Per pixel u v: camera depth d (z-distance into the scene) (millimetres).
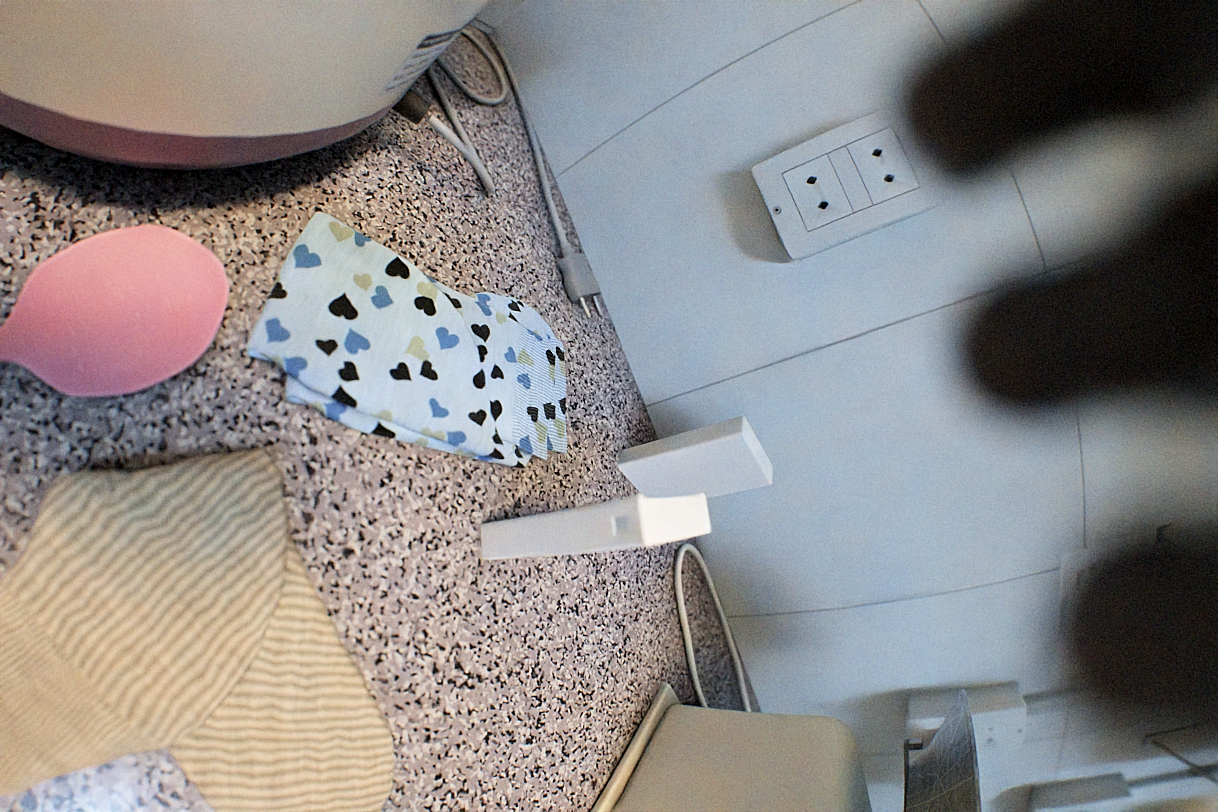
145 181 103
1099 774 240
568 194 385
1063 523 247
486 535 216
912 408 294
